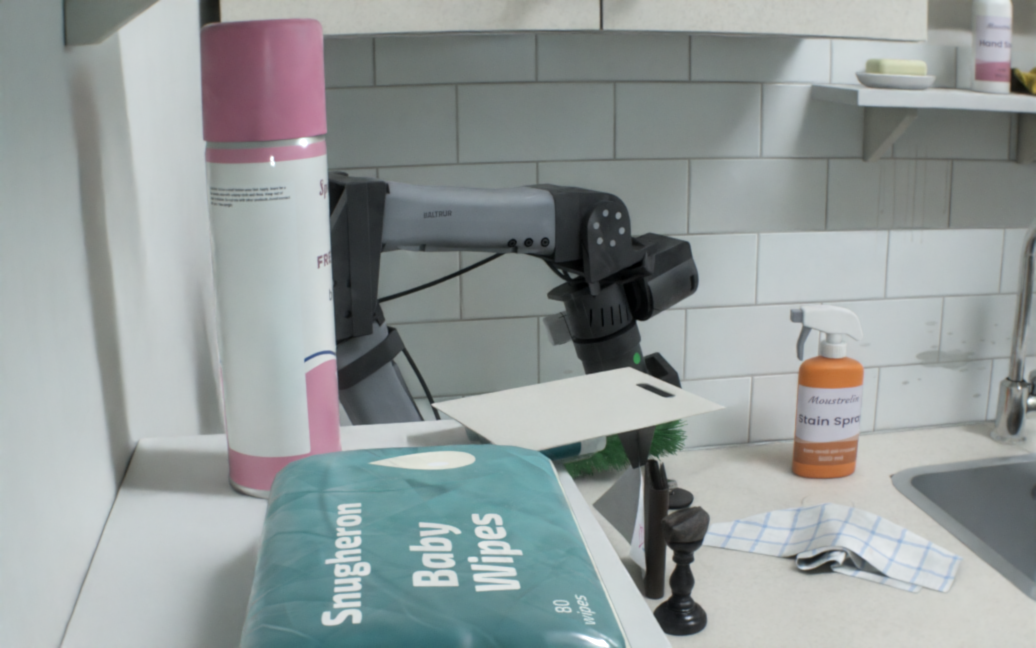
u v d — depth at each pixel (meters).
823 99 1.393
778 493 1.383
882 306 1.534
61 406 0.419
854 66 1.430
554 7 1.031
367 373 0.873
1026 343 1.492
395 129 1.354
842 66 1.427
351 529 0.354
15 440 0.350
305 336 0.495
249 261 0.479
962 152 1.491
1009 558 1.487
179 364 0.785
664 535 1.034
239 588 0.425
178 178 0.824
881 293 1.528
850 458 1.421
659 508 1.099
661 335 1.488
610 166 1.413
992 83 1.366
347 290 0.835
